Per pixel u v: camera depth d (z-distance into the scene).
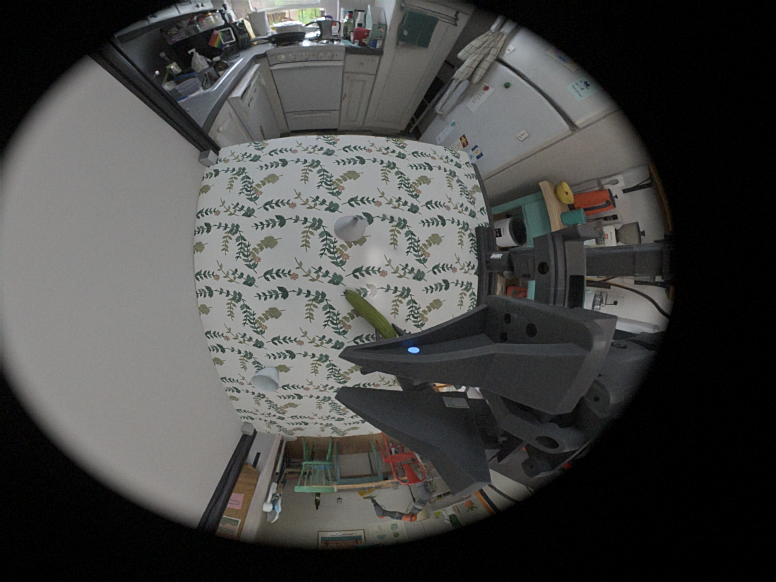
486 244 0.300
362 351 0.062
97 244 0.110
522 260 0.188
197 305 0.318
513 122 0.225
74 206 0.069
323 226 0.320
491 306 0.052
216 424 0.221
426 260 0.320
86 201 0.084
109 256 0.130
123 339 0.129
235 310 0.320
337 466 0.773
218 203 0.320
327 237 0.320
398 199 0.320
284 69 0.456
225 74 0.288
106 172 0.098
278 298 0.320
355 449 1.206
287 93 0.678
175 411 0.149
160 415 0.117
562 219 0.287
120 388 0.086
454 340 0.056
